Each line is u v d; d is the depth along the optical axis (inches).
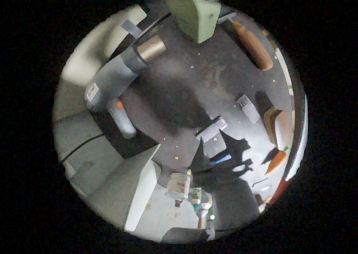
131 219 3.42
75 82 4.17
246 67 4.49
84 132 8.69
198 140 7.63
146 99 7.10
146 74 6.23
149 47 3.92
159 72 6.00
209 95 5.98
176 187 8.10
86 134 8.91
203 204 10.17
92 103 4.88
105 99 5.24
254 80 4.69
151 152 7.63
